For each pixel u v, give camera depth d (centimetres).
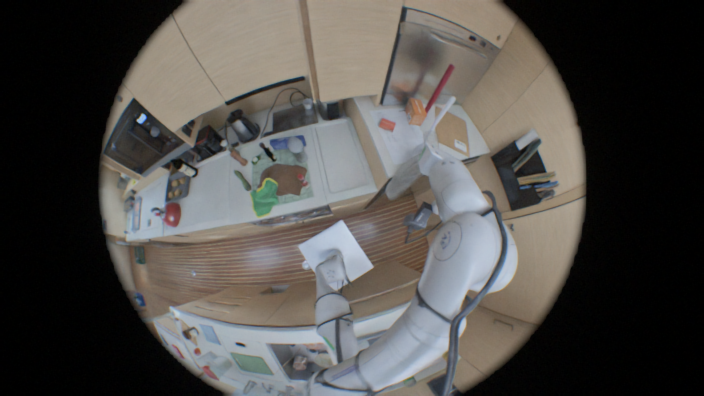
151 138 29.5
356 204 99.3
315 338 46.0
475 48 30.4
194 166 75.4
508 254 6.9
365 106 64.3
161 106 23.5
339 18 24.7
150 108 20.3
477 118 61.2
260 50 27.8
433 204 26.4
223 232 89.7
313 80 46.1
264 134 89.5
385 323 49.0
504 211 54.2
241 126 75.5
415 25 26.5
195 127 49.8
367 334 46.9
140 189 66.6
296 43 29.5
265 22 20.5
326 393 6.3
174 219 58.8
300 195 69.2
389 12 23.2
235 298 88.2
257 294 102.0
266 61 31.8
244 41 23.1
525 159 34.7
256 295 99.2
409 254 142.5
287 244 145.8
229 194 69.4
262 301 85.7
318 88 50.2
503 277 6.5
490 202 64.7
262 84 38.9
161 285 100.0
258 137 89.8
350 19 25.3
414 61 40.9
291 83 78.9
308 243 79.6
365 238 149.1
